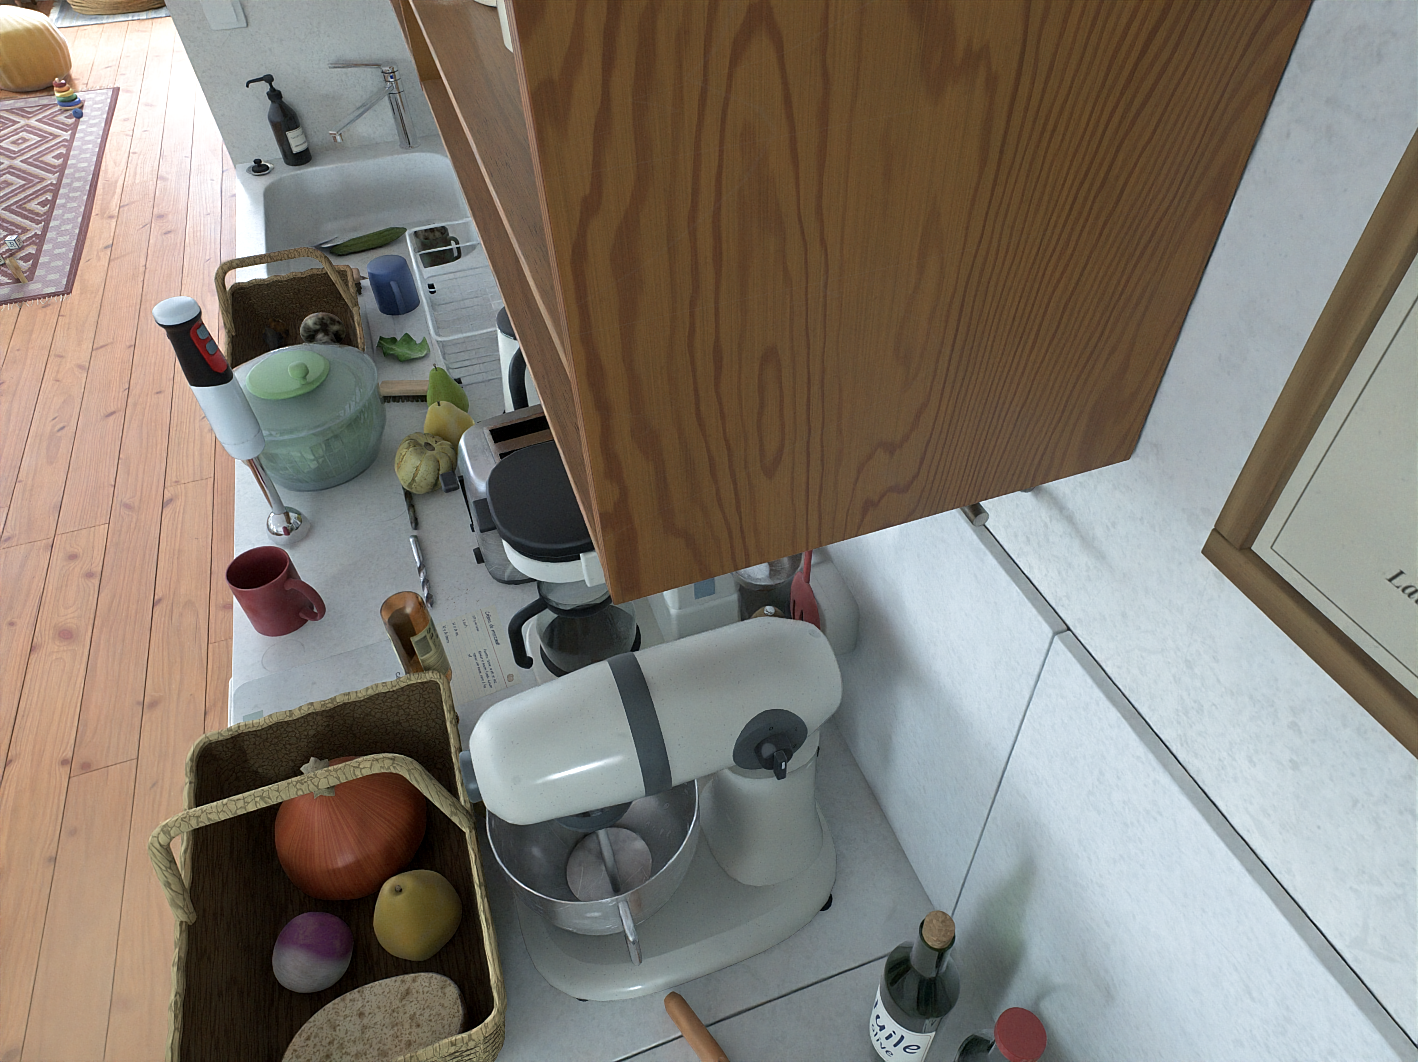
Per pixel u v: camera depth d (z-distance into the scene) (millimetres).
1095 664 600
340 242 2315
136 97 5073
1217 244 428
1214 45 356
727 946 934
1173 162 387
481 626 1278
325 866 942
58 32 5147
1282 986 501
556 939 941
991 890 830
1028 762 700
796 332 380
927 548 768
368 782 973
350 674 1206
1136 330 448
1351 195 364
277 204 2317
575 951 932
